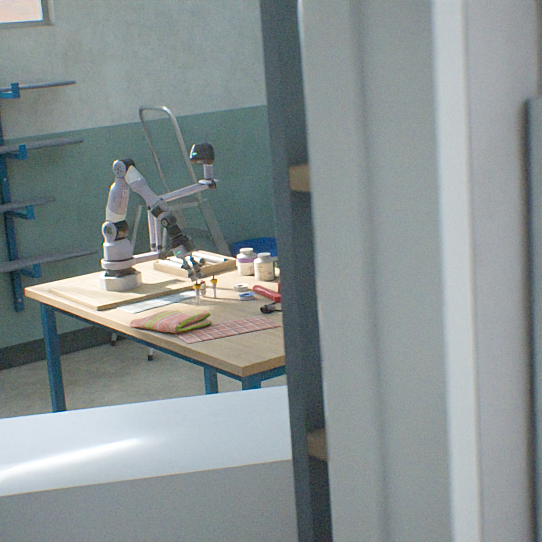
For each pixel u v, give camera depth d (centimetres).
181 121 647.7
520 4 85.5
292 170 145.0
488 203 86.4
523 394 91.9
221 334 345.4
